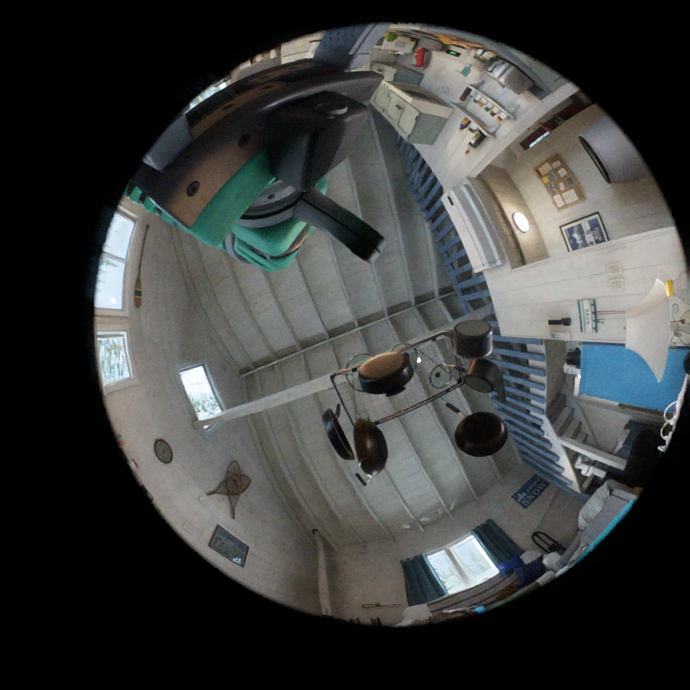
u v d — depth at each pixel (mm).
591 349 626
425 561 875
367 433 615
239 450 1665
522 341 1659
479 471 2377
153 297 697
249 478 1440
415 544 1365
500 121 429
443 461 2514
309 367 3155
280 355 3124
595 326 572
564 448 1096
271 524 994
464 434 639
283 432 2528
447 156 1101
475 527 1367
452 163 1114
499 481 2168
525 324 1216
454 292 3877
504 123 440
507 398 2145
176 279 1245
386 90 648
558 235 1251
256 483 1500
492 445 533
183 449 573
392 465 2468
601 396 524
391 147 2148
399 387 593
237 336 2562
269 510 1245
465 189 1110
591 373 633
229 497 754
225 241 178
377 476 2351
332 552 1176
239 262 2102
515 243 1321
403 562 932
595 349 596
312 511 1801
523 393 1795
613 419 690
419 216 3017
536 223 1471
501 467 2371
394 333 3403
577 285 655
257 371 2943
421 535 1564
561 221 1119
